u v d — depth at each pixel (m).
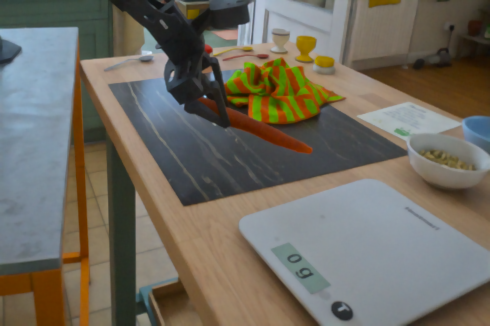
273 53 1.129
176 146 0.668
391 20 3.541
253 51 1.141
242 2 0.533
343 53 2.392
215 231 0.494
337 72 1.003
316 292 0.395
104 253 1.672
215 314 0.393
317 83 0.935
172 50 0.566
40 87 0.825
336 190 0.542
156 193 0.558
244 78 0.825
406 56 3.782
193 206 0.535
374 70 3.731
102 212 1.898
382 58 3.780
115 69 0.988
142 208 1.930
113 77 0.941
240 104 0.813
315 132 0.721
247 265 0.447
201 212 0.524
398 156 0.655
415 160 0.577
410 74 3.656
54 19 2.103
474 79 3.578
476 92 3.310
